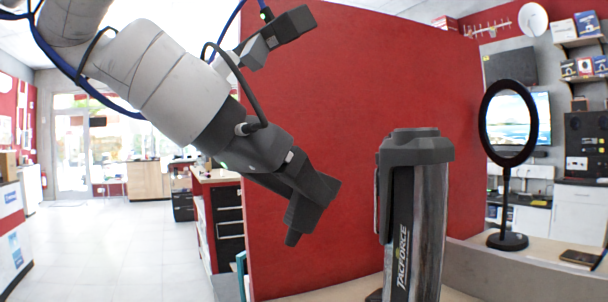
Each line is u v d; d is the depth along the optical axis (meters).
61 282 1.968
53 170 5.581
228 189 1.998
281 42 0.291
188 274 2.626
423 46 0.795
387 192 0.227
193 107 0.237
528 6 2.417
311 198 0.307
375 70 0.723
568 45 2.064
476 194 0.899
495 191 3.037
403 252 0.217
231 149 0.263
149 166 6.050
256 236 0.604
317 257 0.661
